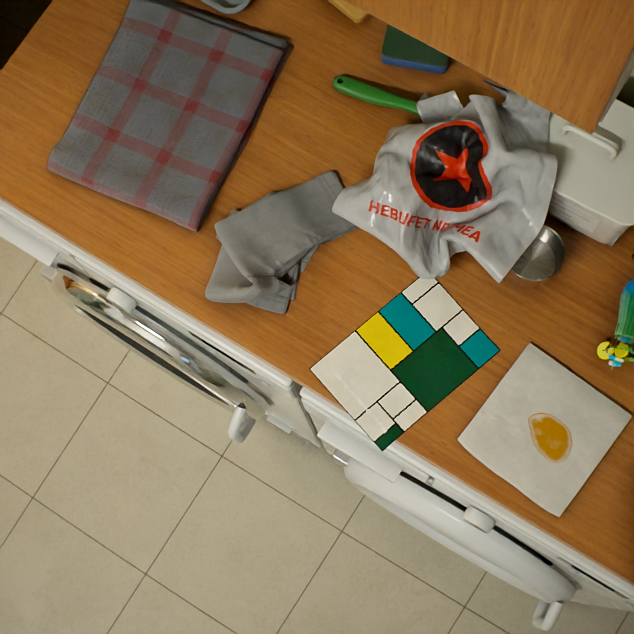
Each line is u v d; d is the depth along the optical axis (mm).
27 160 1623
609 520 1452
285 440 2409
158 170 1585
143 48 1630
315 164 1590
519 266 1535
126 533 2387
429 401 1504
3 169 1622
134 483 2410
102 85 1622
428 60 1580
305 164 1591
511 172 1412
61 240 1644
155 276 1569
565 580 1754
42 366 2482
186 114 1602
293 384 1597
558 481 1461
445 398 1504
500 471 1470
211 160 1581
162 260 1574
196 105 1605
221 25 1633
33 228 1653
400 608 2313
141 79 1620
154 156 1591
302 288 1551
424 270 1478
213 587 2349
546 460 1470
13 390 2475
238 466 2403
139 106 1611
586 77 932
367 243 1559
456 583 2317
